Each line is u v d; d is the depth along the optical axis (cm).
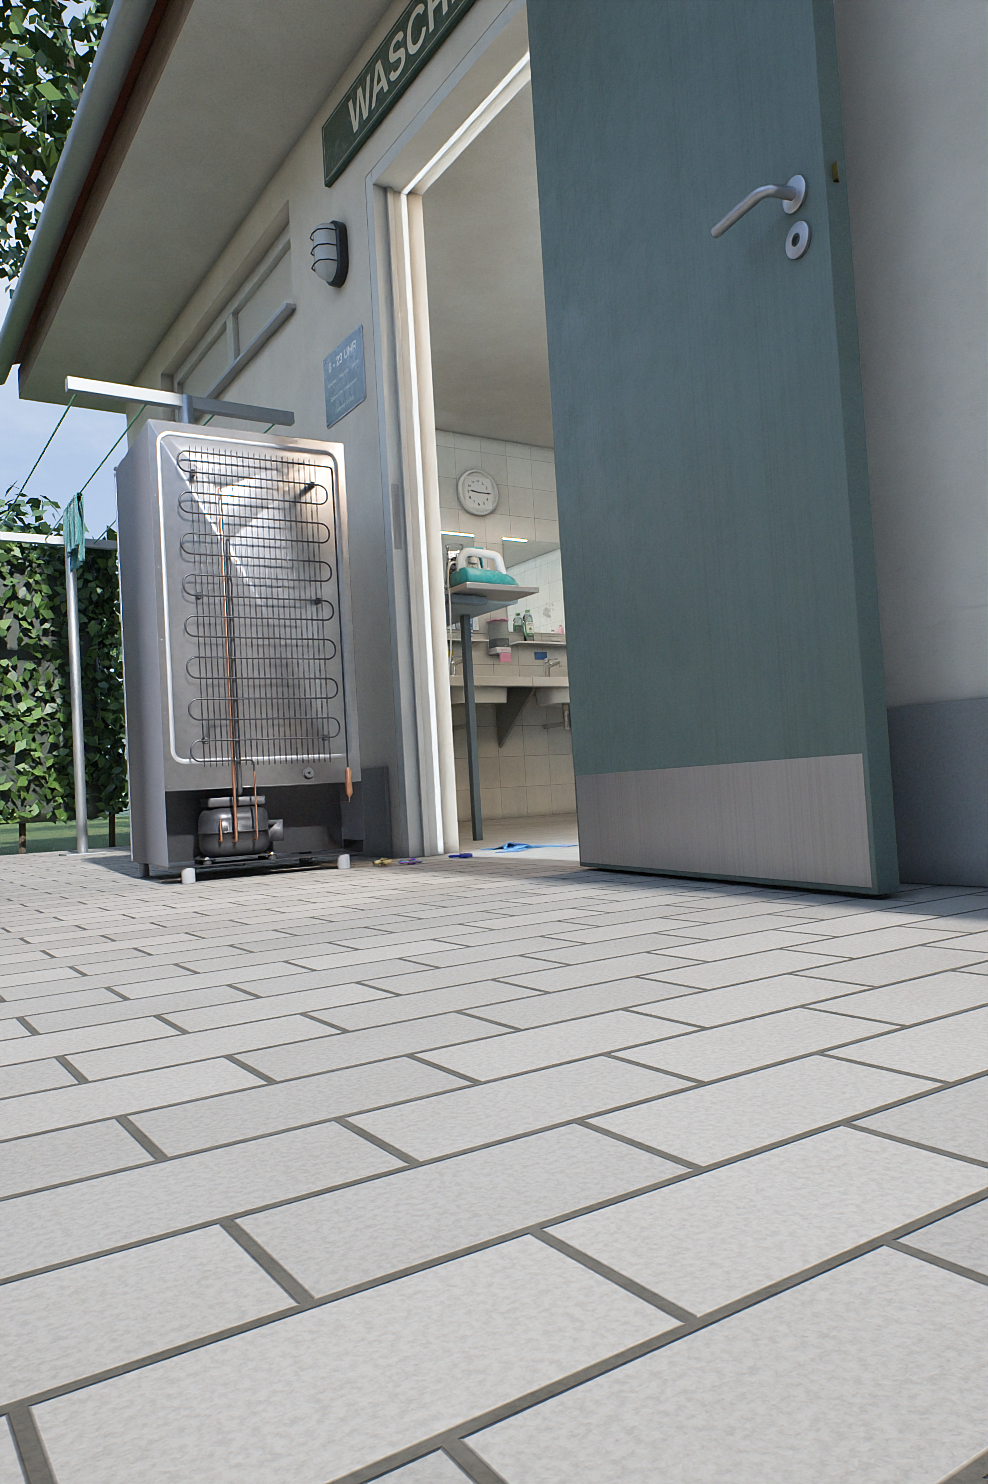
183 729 255.5
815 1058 67.1
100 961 130.1
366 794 326.1
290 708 269.7
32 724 531.8
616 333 204.0
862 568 146.9
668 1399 31.1
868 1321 34.8
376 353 315.3
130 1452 30.1
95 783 546.6
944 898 142.8
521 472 691.1
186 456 260.2
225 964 121.6
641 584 199.0
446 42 276.0
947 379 156.7
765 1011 81.2
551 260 228.6
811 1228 42.1
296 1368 34.0
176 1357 35.1
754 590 167.1
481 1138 55.4
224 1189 50.2
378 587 318.5
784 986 90.3
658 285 189.6
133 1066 75.5
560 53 221.0
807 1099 58.8
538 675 687.6
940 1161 48.4
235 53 317.6
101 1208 48.7
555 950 117.5
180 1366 34.5
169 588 256.0
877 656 147.0
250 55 318.9
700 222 176.8
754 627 167.5
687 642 185.3
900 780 163.7
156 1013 94.7
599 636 215.1
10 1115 64.9
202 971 117.4
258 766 264.4
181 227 411.0
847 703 148.5
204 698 256.1
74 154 375.4
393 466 312.3
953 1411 29.7
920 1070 63.1
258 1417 31.4
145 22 315.0
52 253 440.1
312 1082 68.4
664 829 194.6
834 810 151.7
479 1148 53.9
